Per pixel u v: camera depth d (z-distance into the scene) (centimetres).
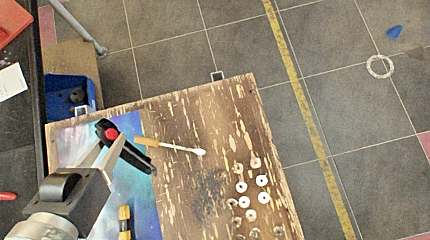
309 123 154.5
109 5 183.0
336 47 165.5
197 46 171.2
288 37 169.3
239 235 68.2
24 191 75.5
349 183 145.0
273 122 155.9
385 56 162.2
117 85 167.5
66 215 31.7
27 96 82.9
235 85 78.9
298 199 144.4
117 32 177.2
